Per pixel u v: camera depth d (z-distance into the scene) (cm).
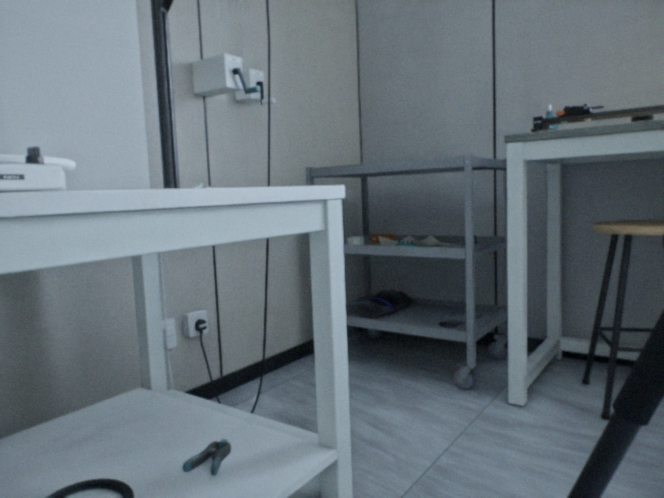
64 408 144.8
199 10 180.2
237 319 198.5
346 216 258.0
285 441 107.3
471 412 167.6
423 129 245.6
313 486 112.3
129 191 63.5
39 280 138.5
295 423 164.9
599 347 203.8
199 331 179.2
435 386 191.0
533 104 215.2
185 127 176.3
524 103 217.3
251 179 202.8
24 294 135.5
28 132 127.5
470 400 177.1
